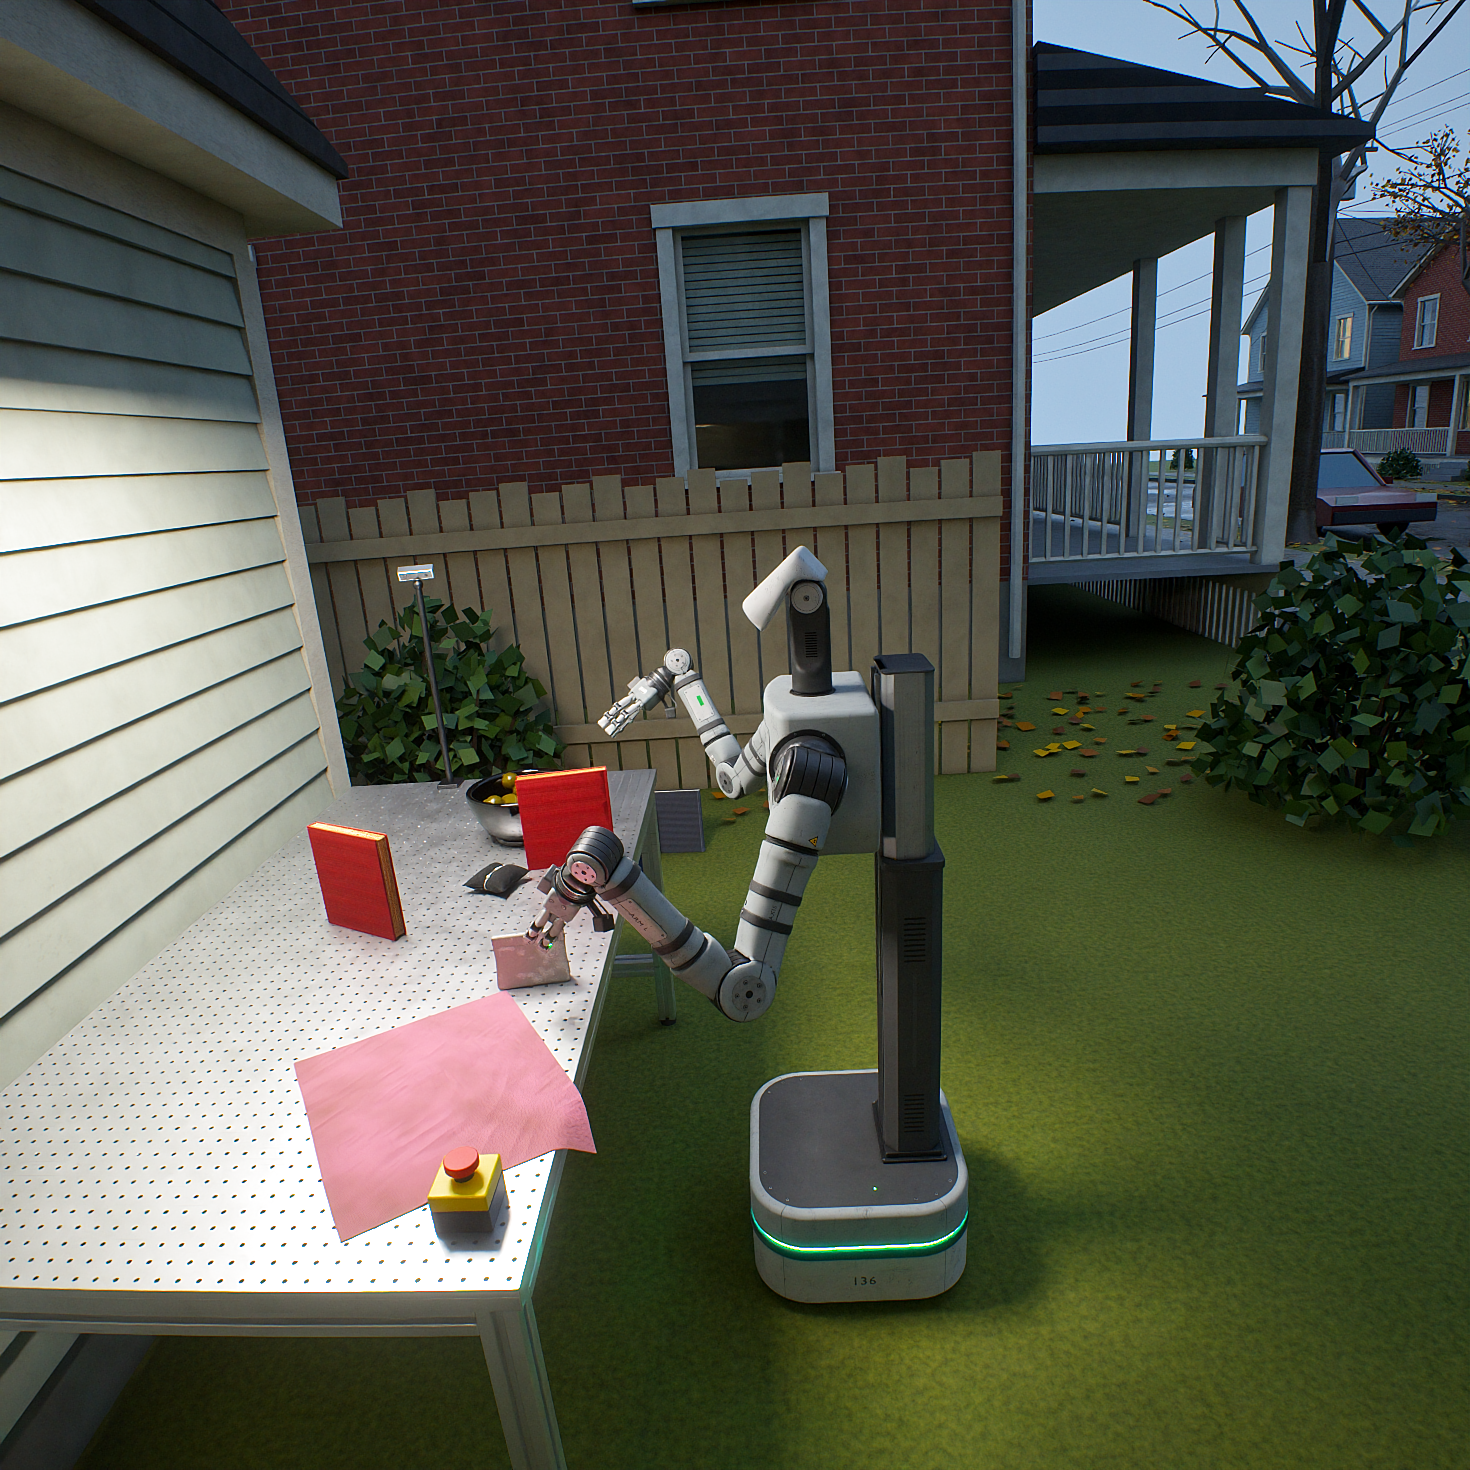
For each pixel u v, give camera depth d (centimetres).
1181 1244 184.1
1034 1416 152.2
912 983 167.6
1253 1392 152.0
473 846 209.5
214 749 215.9
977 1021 265.0
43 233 164.1
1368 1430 143.0
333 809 239.8
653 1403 159.8
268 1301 94.3
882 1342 168.7
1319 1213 187.8
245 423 237.3
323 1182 109.1
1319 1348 158.4
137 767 185.9
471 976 154.4
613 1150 223.8
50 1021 157.2
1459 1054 231.5
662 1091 244.5
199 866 207.1
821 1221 167.9
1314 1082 227.3
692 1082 247.4
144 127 172.2
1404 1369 152.3
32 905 154.7
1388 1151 202.3
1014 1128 221.5
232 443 229.4
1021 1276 180.3
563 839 194.0
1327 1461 139.1
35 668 159.1
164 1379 167.0
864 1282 172.2
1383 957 278.6
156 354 197.6
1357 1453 139.6
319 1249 99.2
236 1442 154.7
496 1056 132.2
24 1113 123.8
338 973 157.8
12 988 148.9
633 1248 194.3
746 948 136.7
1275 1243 181.7
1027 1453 146.2
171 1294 94.2
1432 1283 168.2
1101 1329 167.2
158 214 198.3
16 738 154.1
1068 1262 182.6
